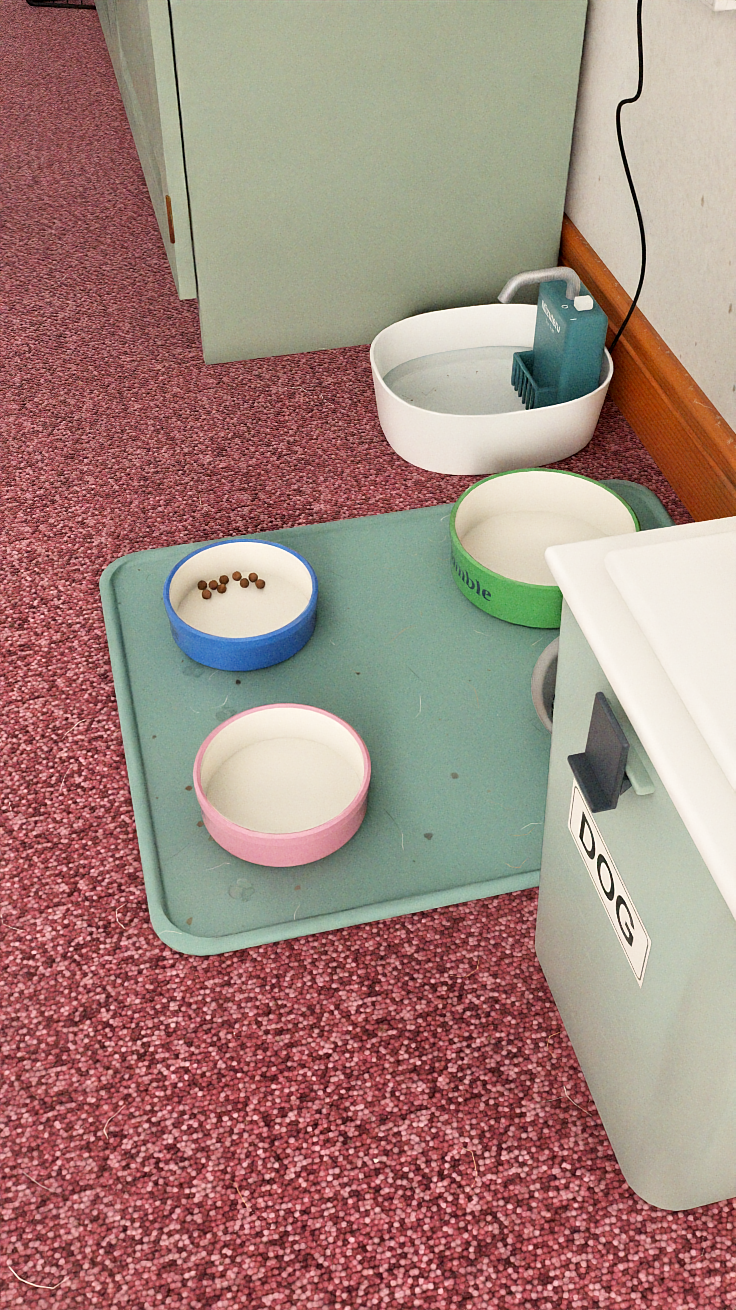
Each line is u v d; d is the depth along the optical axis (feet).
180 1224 2.520
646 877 2.086
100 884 3.084
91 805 3.253
